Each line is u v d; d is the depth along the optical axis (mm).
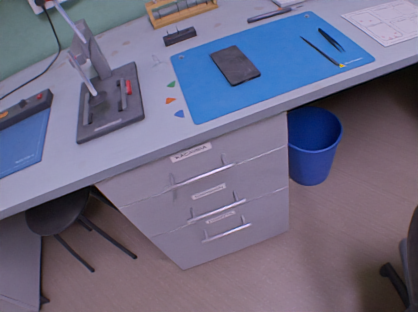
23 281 1092
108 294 1182
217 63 689
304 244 1150
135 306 1127
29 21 903
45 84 871
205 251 1033
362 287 980
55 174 587
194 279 1158
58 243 1409
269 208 930
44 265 1337
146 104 665
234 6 907
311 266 1085
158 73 739
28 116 758
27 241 1237
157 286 1168
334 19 737
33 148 658
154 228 815
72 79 840
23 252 1176
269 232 1077
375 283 975
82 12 949
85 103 691
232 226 945
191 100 633
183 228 861
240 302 1058
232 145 653
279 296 1040
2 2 820
